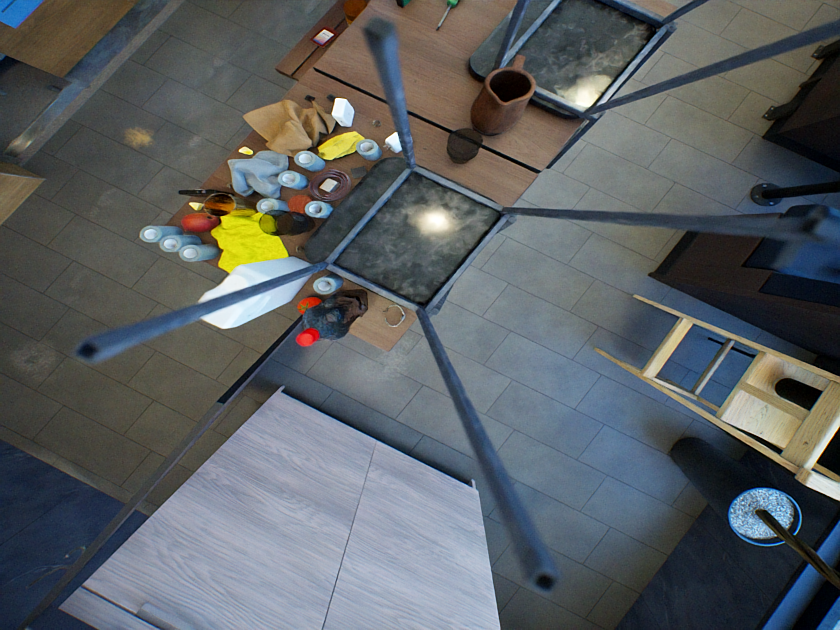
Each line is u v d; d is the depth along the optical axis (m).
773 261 0.953
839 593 0.971
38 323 1.367
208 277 1.383
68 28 1.246
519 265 1.390
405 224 0.612
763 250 1.004
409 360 1.358
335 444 1.154
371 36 0.200
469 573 0.922
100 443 1.330
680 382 1.353
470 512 1.136
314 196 0.621
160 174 1.418
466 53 0.671
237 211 0.567
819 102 1.268
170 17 1.475
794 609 0.997
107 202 1.408
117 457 1.326
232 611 0.631
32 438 1.331
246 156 0.652
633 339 1.366
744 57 0.355
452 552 0.960
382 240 0.609
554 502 1.315
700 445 1.271
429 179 0.615
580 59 0.641
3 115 1.438
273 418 1.139
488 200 0.596
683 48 1.468
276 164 0.627
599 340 1.366
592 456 1.329
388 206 0.614
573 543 1.303
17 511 1.151
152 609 0.578
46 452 1.327
